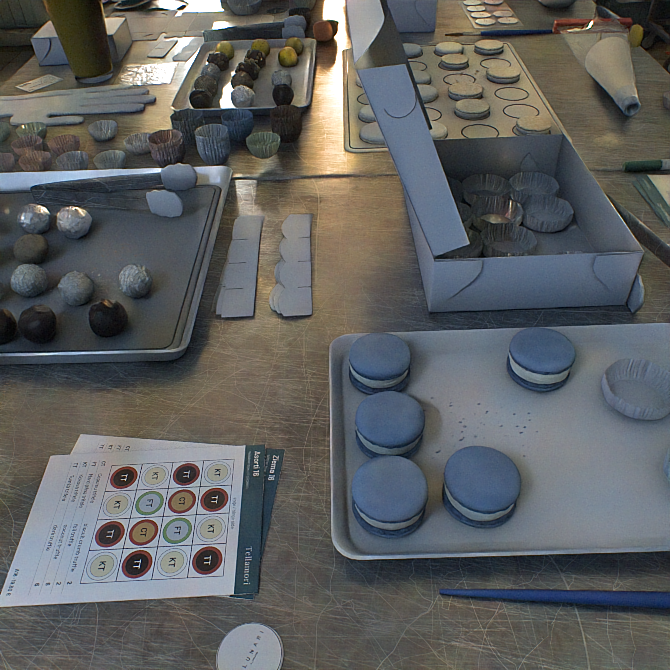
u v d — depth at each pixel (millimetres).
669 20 3426
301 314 534
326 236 626
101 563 373
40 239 592
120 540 384
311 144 780
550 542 372
